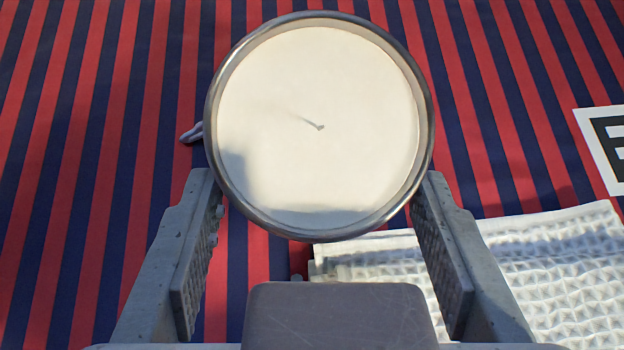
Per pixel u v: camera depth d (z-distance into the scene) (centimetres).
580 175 34.3
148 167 34.6
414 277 27.0
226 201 33.3
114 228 32.4
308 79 17.7
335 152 17.8
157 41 40.5
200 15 41.9
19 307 29.8
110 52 39.9
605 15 41.9
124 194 33.6
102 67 39.1
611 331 25.1
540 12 42.1
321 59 17.7
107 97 37.6
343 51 17.7
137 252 31.5
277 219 17.7
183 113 36.9
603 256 27.6
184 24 41.4
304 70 17.7
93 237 32.1
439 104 37.3
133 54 39.8
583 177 34.2
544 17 41.8
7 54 39.8
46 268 31.0
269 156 17.7
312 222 17.9
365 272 27.5
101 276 30.8
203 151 35.3
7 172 34.4
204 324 29.3
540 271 26.9
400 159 18.0
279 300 8.0
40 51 39.9
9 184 34.0
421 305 8.0
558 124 36.4
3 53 39.8
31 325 29.3
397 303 8.0
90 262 31.2
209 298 30.1
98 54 39.8
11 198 33.4
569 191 33.7
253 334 7.4
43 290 30.3
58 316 29.6
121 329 11.4
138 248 31.7
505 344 10.1
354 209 17.9
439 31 41.0
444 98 37.6
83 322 29.4
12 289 30.4
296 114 17.7
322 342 7.3
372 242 29.8
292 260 31.3
